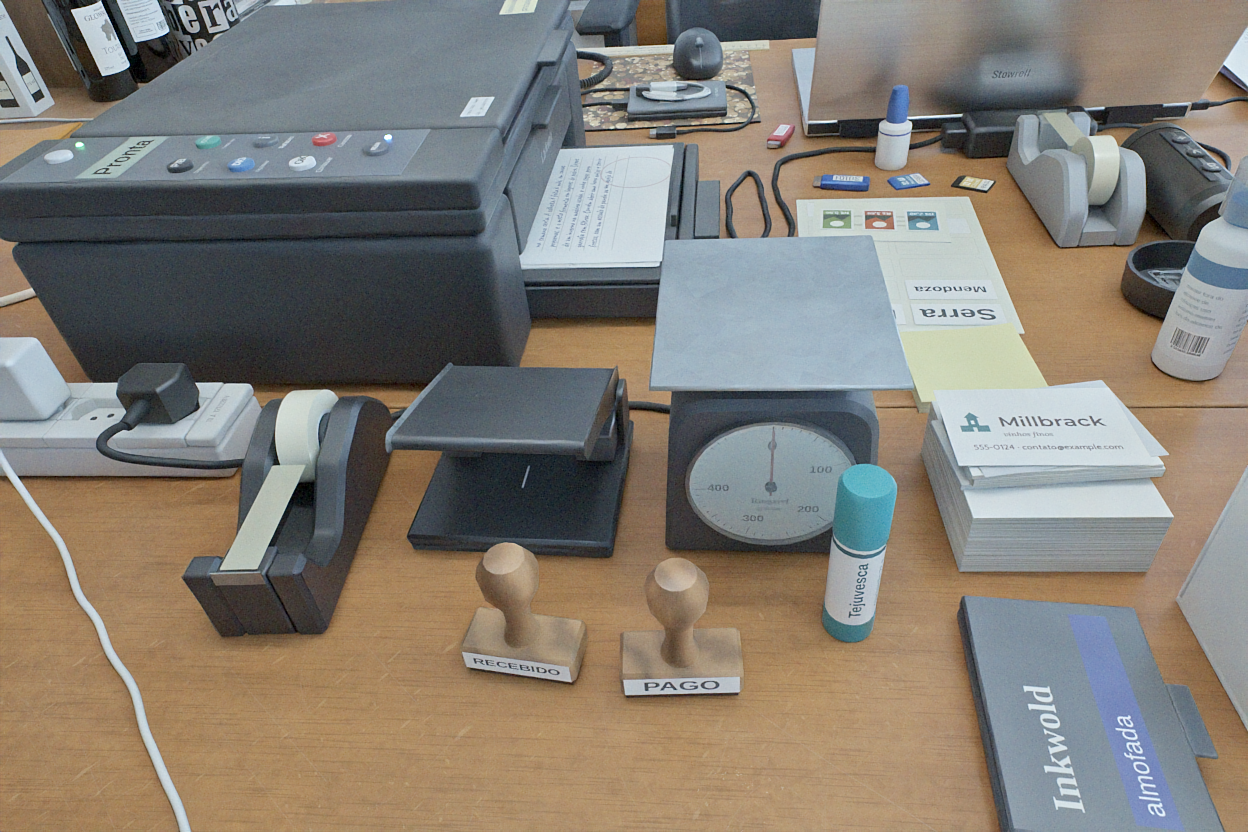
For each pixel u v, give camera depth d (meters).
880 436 0.518
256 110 0.588
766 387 0.355
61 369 0.638
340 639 0.430
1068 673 0.370
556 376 0.487
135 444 0.515
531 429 0.424
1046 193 0.689
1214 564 0.382
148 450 0.518
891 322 0.384
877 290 0.405
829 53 0.778
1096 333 0.583
